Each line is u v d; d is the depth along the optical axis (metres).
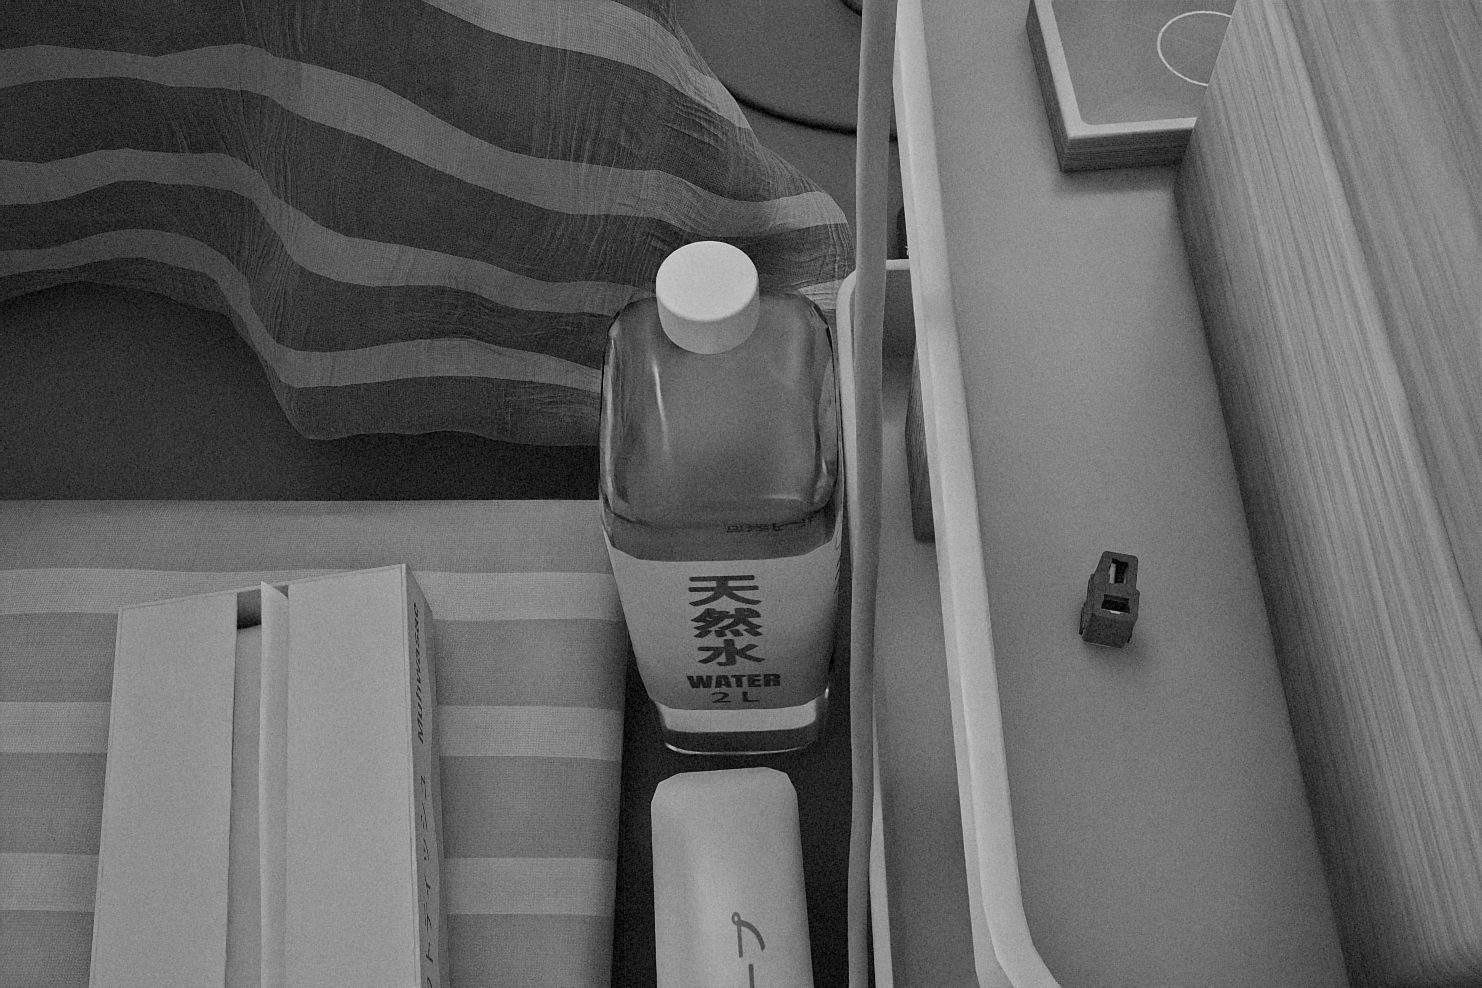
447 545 0.674
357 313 0.651
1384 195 0.244
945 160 0.384
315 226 0.631
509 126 0.594
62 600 0.661
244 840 0.564
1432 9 0.244
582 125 0.630
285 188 0.638
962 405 0.260
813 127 0.895
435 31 0.571
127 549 0.677
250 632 0.610
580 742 0.623
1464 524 0.219
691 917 0.492
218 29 0.617
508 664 0.643
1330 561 0.273
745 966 0.483
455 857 0.601
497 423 0.718
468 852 0.601
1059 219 0.372
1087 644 0.311
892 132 0.881
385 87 0.594
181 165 0.695
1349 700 0.265
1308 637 0.285
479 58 0.578
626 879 0.659
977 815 0.222
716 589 0.518
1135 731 0.301
